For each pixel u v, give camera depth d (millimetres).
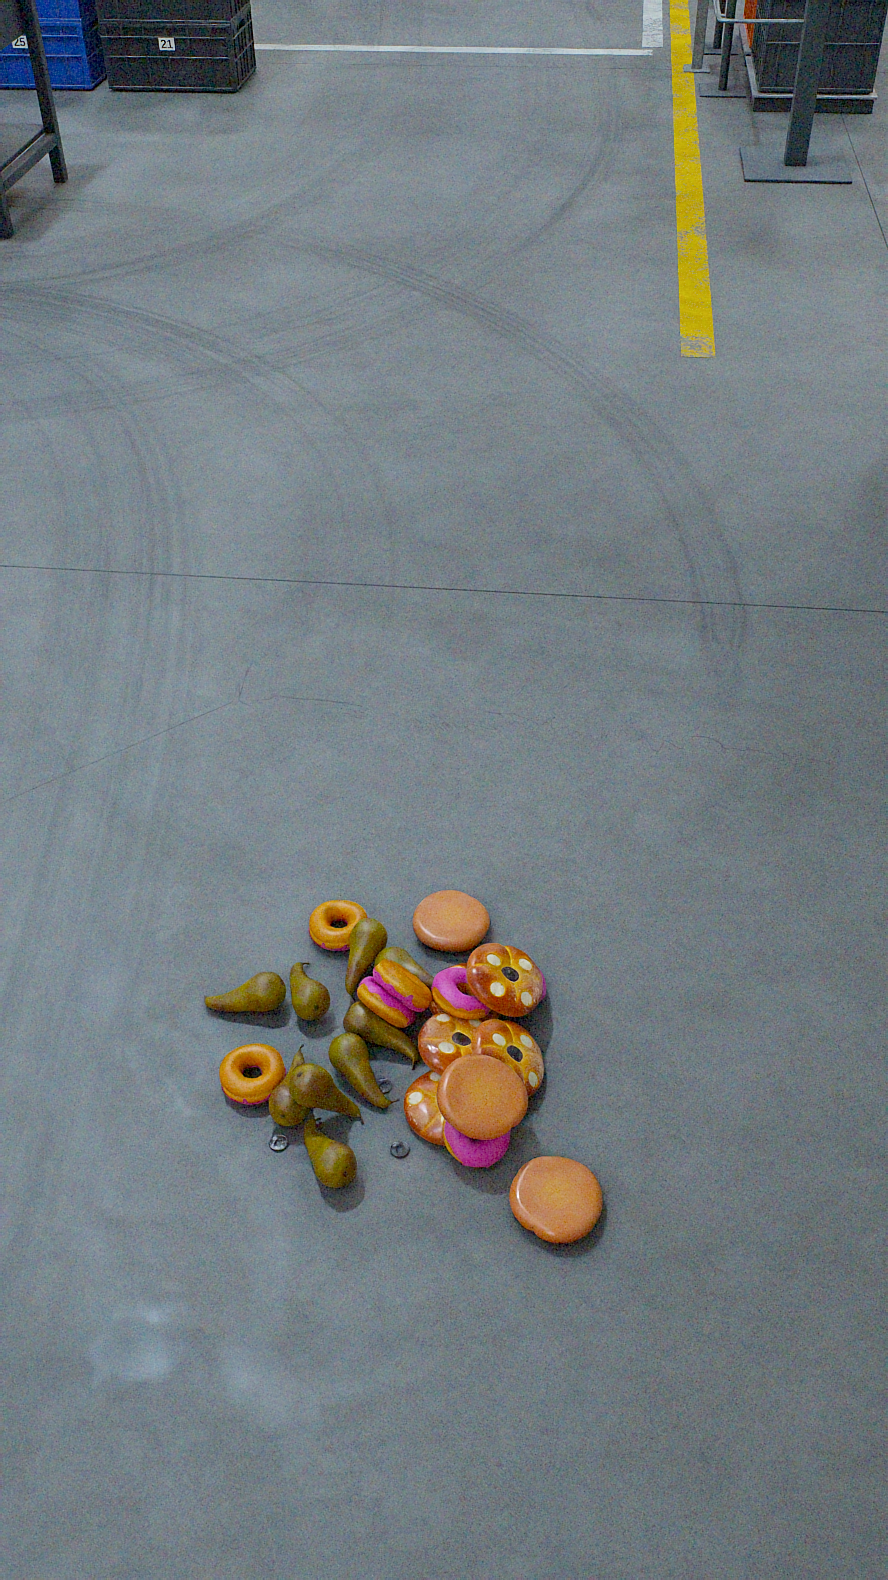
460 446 3622
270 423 3737
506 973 2118
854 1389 1721
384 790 2590
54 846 2486
